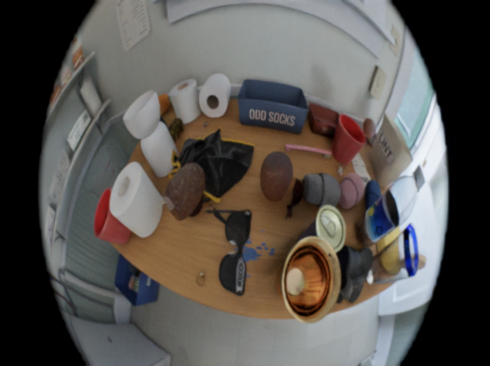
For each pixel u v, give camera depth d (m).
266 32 0.304
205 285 0.217
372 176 0.308
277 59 0.368
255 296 0.207
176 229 0.265
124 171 0.217
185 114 0.406
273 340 0.753
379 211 0.157
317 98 0.424
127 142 0.770
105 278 0.545
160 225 0.269
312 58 0.327
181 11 0.233
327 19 0.194
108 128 0.597
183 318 0.832
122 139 0.746
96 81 0.311
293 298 0.185
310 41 0.285
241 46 0.353
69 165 0.197
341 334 0.649
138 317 0.754
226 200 0.293
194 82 0.377
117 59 0.293
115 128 0.654
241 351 0.723
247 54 0.373
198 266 0.232
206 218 0.275
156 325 0.761
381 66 0.187
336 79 0.344
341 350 0.564
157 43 0.316
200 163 0.279
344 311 0.749
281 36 0.303
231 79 0.453
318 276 0.165
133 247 0.241
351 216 0.257
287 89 0.392
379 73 0.204
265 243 0.248
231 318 0.854
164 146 0.287
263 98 0.439
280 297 0.203
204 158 0.286
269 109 0.342
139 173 0.212
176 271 0.226
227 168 0.295
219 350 0.725
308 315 0.116
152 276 0.216
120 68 0.339
